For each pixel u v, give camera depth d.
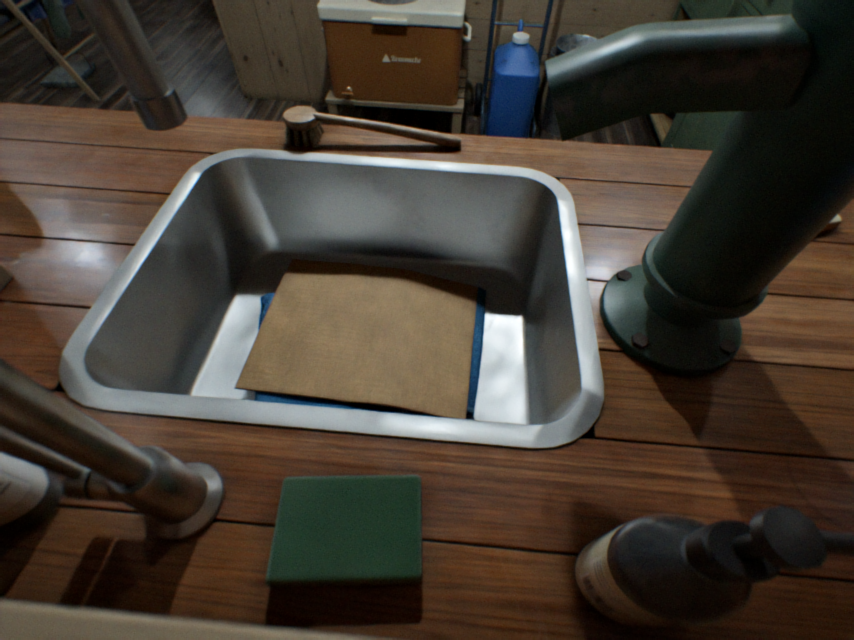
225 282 0.617
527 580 0.299
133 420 0.360
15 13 2.008
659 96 0.243
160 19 3.005
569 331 0.436
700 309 0.350
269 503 0.324
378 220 0.639
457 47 1.792
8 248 0.471
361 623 0.282
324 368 0.532
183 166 0.565
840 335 0.429
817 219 0.277
